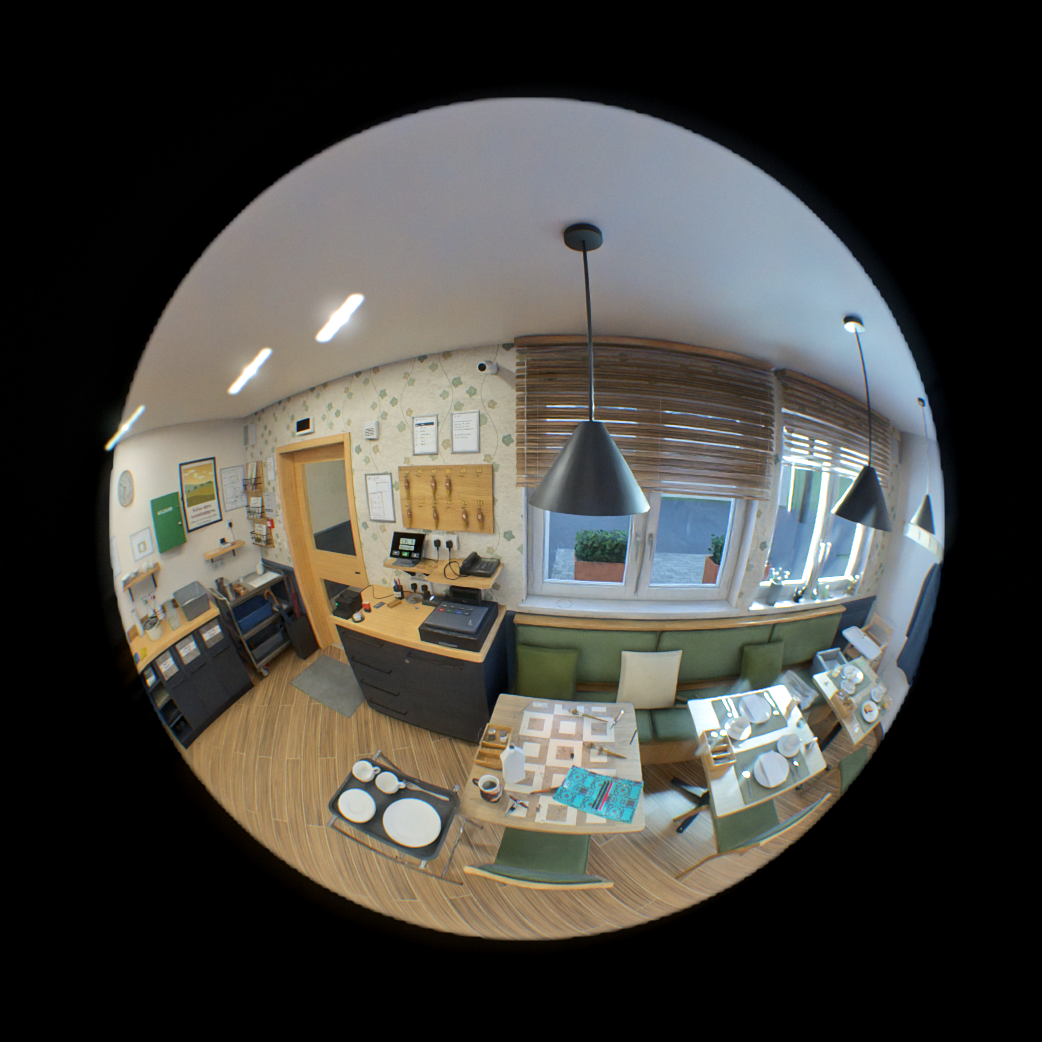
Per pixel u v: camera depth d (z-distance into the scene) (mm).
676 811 913
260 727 1145
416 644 1323
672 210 303
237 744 841
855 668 768
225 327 439
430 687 1433
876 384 515
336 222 284
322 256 389
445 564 1617
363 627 1387
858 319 253
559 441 1382
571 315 987
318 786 922
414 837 465
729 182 131
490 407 1453
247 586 1803
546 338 1225
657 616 1571
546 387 1320
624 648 1568
